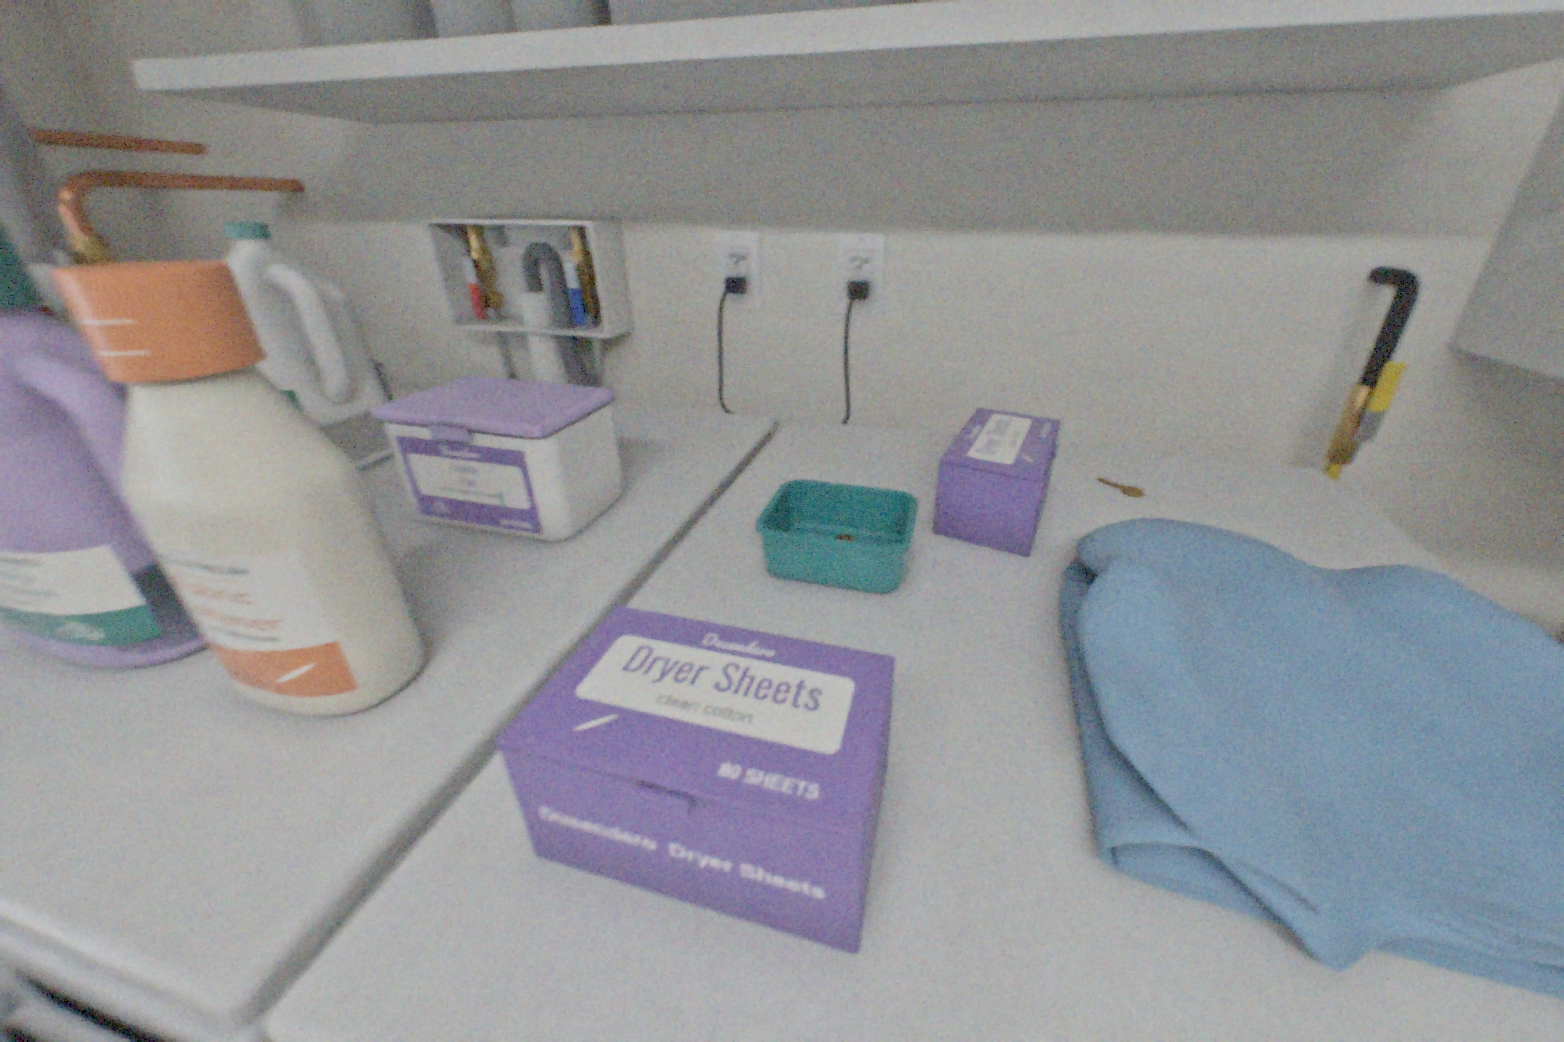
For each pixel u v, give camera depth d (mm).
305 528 290
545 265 849
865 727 239
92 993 240
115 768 303
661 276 874
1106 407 788
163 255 1100
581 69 524
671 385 947
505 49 523
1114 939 235
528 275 871
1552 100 564
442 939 234
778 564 452
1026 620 417
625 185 831
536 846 259
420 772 302
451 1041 205
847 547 422
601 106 717
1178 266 700
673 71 529
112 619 348
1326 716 315
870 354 841
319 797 289
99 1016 250
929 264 771
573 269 832
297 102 703
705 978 222
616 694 254
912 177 733
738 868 225
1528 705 297
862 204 761
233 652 317
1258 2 387
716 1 500
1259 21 391
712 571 471
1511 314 589
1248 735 287
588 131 813
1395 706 316
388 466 656
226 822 277
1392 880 245
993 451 511
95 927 237
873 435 755
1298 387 720
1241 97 622
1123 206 689
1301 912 230
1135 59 476
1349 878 246
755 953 230
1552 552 724
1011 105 676
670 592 445
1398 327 612
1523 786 272
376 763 307
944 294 781
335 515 301
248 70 597
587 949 231
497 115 794
